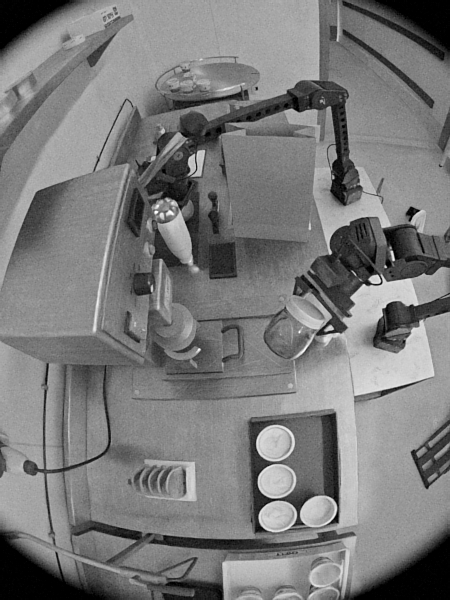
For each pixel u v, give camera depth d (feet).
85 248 0.971
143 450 2.061
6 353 1.653
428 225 5.692
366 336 2.824
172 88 4.200
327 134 7.356
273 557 1.462
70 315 0.864
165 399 2.208
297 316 1.591
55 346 0.953
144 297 1.239
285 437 1.784
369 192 3.609
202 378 2.169
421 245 1.348
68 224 1.042
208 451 2.014
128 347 1.034
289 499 1.755
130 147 3.669
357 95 8.379
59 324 0.856
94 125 3.021
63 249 0.989
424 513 3.211
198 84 3.896
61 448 2.040
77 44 1.695
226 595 1.289
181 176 2.280
